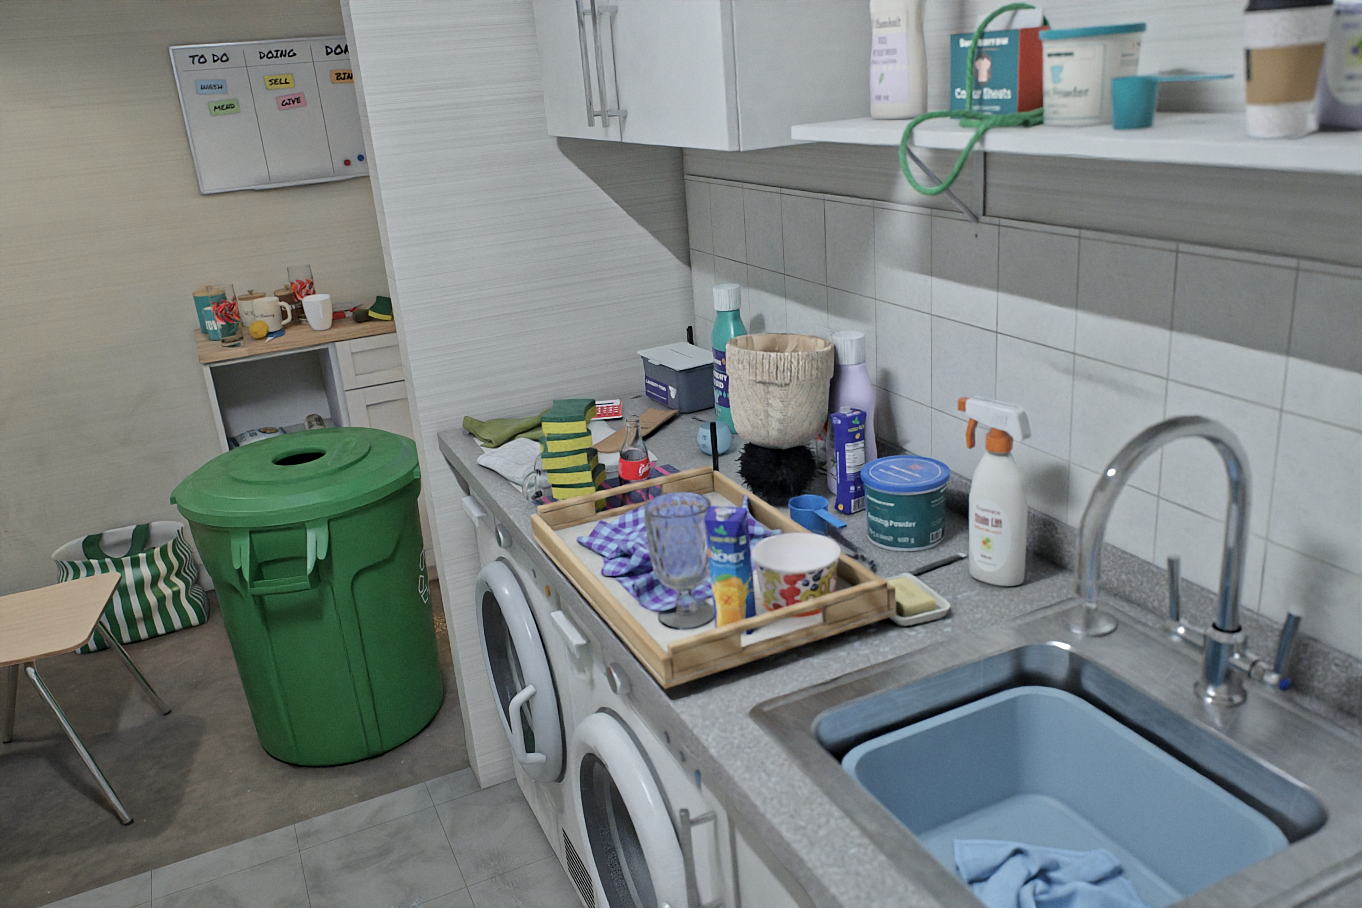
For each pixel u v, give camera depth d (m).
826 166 1.863
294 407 3.697
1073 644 1.309
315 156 3.534
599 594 1.413
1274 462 1.174
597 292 2.377
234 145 3.426
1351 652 1.138
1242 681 1.171
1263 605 1.227
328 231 3.622
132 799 2.672
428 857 2.389
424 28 2.080
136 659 3.342
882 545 1.601
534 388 2.377
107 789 2.548
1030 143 1.077
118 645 2.911
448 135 2.153
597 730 1.636
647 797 1.512
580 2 1.784
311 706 2.655
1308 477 1.141
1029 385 1.503
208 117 3.374
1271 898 0.911
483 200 2.218
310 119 3.497
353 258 3.679
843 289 1.883
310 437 2.830
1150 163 1.248
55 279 3.329
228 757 2.809
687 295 2.471
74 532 3.550
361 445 2.736
